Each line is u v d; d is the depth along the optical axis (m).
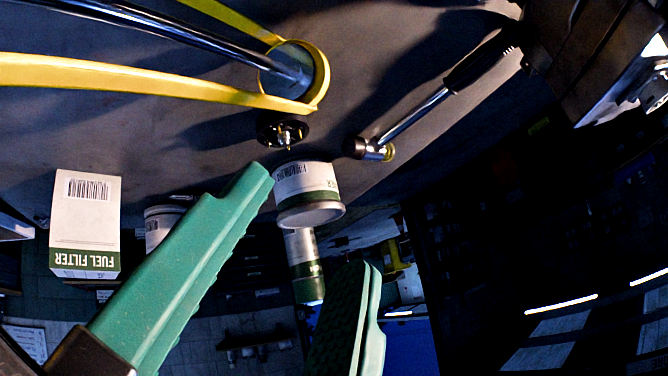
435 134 0.422
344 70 0.260
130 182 0.376
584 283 3.443
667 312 1.086
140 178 0.372
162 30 0.094
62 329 1.904
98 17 0.070
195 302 0.051
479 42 0.241
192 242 0.059
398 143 0.428
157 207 0.457
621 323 1.675
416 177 3.416
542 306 4.035
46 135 0.235
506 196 4.731
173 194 0.415
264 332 2.661
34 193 0.335
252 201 0.080
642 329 1.343
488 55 0.230
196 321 2.481
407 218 4.238
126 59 0.191
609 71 0.090
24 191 0.321
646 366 0.820
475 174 3.930
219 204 0.070
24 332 1.680
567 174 2.196
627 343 1.392
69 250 0.271
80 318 2.038
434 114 0.364
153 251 0.052
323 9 0.193
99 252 0.296
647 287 1.799
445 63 0.268
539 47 0.153
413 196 4.260
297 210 0.368
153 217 0.453
